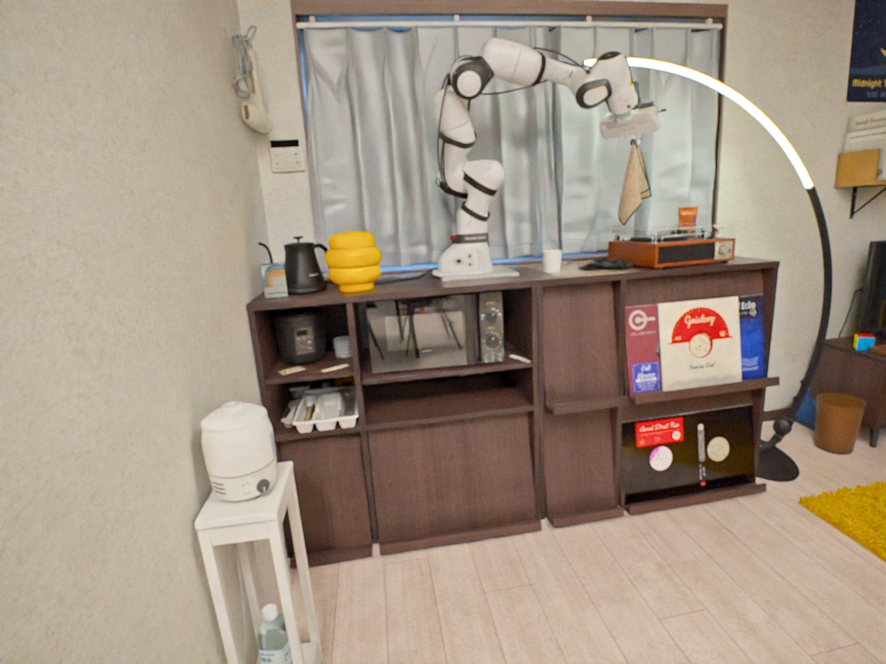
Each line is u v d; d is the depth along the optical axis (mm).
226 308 1246
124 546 669
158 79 934
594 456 1754
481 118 1888
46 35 593
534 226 1985
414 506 1666
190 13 1151
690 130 1966
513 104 1897
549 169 1927
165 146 944
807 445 2145
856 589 1338
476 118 1878
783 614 1279
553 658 1204
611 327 1657
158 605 744
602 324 1652
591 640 1248
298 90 1742
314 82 1737
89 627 572
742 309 1723
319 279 1570
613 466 1767
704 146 2032
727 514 1714
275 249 1854
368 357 1792
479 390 1817
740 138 2050
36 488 511
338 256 1483
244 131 1605
